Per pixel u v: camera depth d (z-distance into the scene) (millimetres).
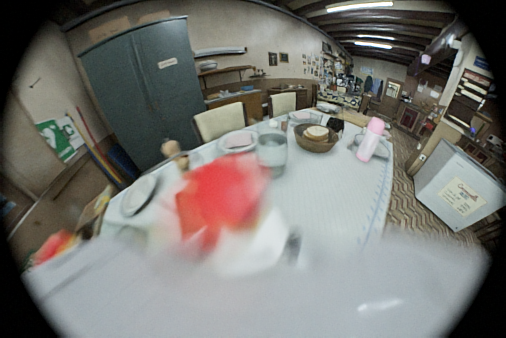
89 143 519
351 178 324
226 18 914
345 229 214
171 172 463
